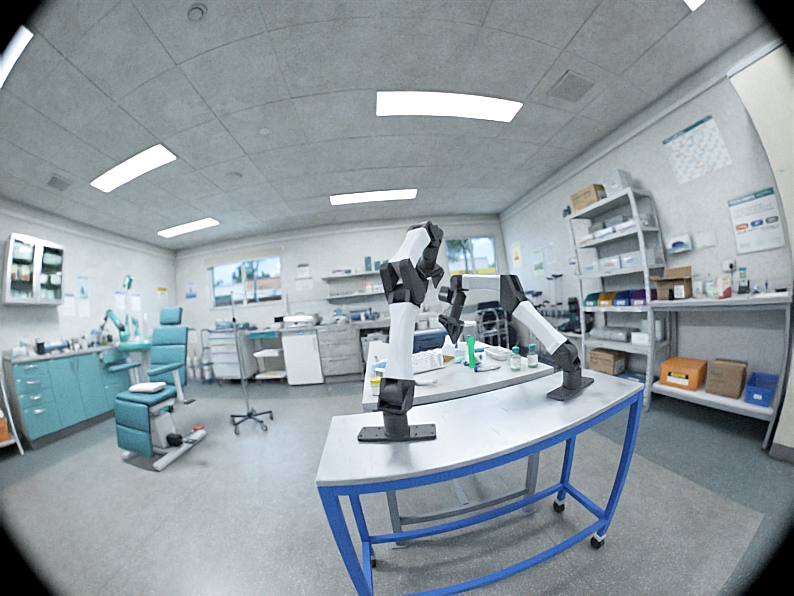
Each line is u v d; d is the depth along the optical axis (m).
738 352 0.722
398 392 0.592
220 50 0.800
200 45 0.701
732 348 0.786
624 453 0.535
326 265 4.336
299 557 0.714
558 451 1.320
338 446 0.560
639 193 1.495
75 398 1.145
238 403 2.821
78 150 0.782
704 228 1.021
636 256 1.831
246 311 4.165
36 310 0.925
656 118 1.152
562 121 1.758
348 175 2.734
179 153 1.547
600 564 0.409
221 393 3.192
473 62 1.215
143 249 3.082
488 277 0.908
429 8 0.806
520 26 0.858
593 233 2.243
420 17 0.870
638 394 0.528
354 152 2.277
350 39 0.993
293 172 2.450
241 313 4.154
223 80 1.031
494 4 0.732
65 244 1.411
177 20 0.467
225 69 0.952
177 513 0.773
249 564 0.602
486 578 0.456
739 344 0.721
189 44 0.656
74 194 1.166
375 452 0.526
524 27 0.859
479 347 1.512
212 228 3.461
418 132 2.049
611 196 1.686
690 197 1.096
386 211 4.098
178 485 1.029
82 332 1.692
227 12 0.577
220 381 3.572
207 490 1.077
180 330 1.895
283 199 3.048
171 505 0.817
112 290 2.359
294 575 0.599
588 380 0.681
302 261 4.302
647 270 1.436
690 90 0.690
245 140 1.720
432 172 2.870
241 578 0.505
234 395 3.137
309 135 1.883
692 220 1.128
